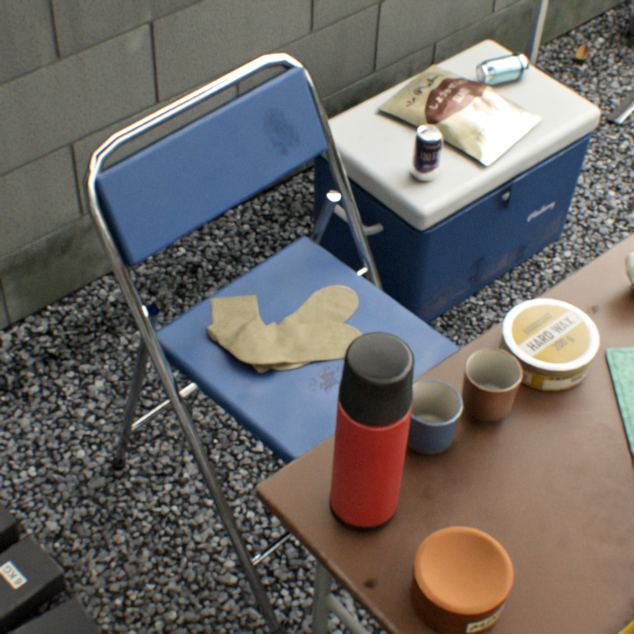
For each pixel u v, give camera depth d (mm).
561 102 2438
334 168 1904
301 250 1978
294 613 2022
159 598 2036
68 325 2462
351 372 1144
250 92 1770
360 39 2659
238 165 1770
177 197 1711
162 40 2257
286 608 2034
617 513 1351
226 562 2085
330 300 1898
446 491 1364
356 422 1186
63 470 2210
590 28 3272
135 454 2235
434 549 1244
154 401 2324
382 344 1163
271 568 2080
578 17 3241
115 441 2255
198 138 1718
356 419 1178
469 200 2276
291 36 2497
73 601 1955
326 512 1339
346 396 1172
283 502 1346
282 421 1732
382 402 1152
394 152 2310
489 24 2970
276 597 2047
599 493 1369
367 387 1140
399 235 2285
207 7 2285
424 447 1371
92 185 1628
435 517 1339
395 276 2370
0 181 2194
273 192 2768
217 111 1736
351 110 2399
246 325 1818
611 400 1465
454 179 2261
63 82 2155
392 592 1273
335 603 1556
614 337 1537
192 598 2035
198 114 2447
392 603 1264
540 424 1435
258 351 1794
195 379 1791
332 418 1738
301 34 2515
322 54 2601
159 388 2353
